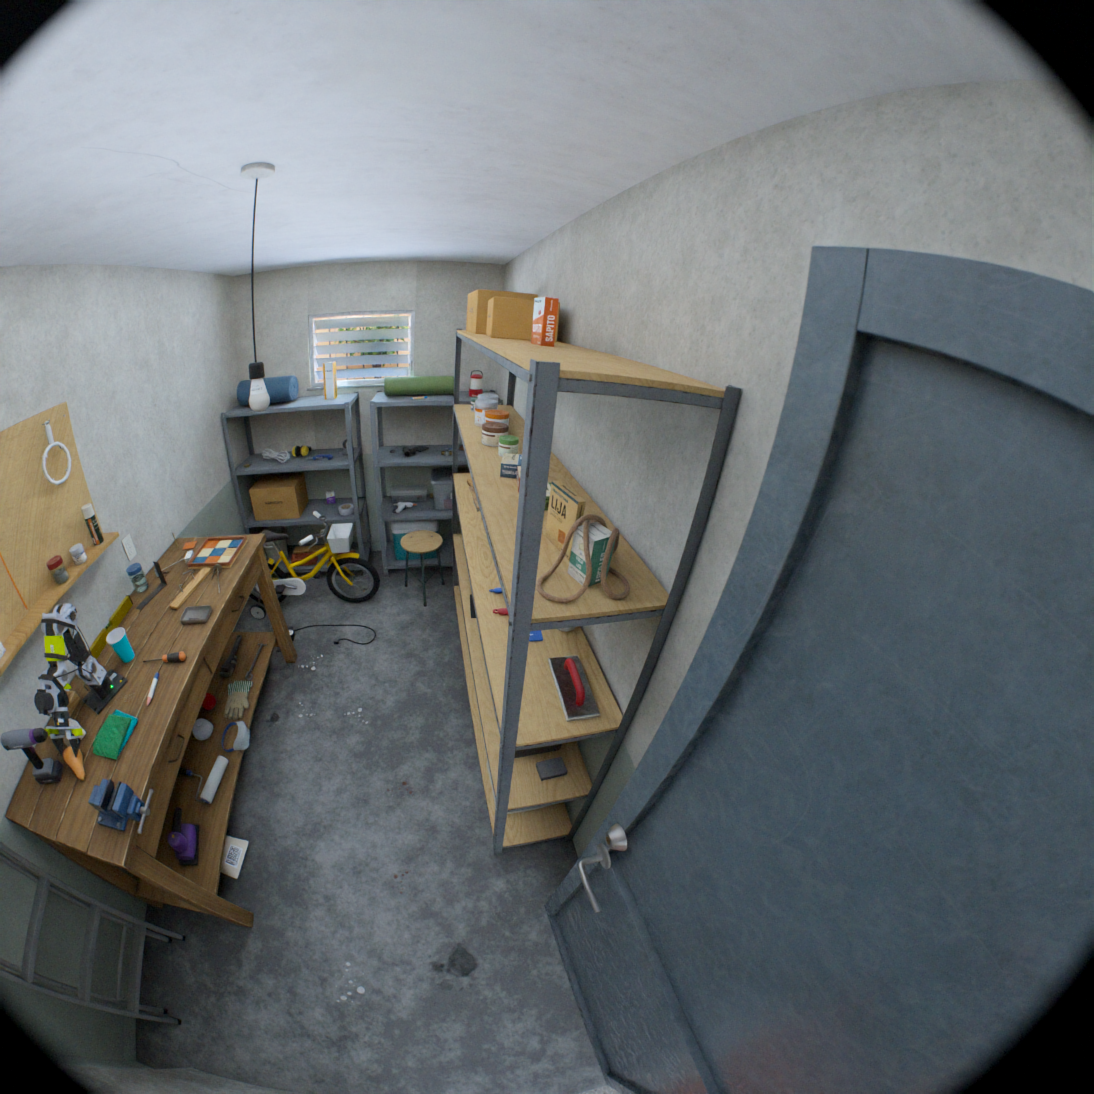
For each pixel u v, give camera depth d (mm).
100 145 220
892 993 107
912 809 178
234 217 902
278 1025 589
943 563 186
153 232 766
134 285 1099
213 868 957
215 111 304
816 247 228
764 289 504
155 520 1553
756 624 359
